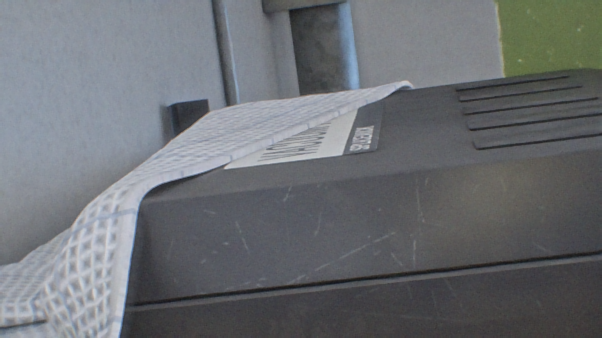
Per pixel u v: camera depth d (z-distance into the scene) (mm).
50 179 998
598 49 840
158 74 1368
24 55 971
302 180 505
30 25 991
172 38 1449
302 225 500
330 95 798
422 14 3491
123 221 501
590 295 494
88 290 498
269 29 2137
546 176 491
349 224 498
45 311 523
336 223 499
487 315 499
